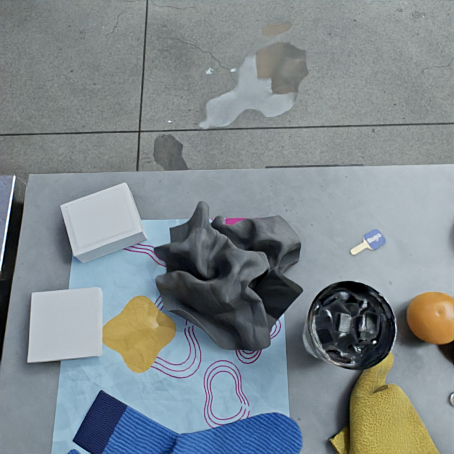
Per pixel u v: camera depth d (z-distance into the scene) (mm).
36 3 1873
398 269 594
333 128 1637
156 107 1688
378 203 626
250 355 562
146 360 564
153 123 1664
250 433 528
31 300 594
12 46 1802
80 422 542
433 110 1650
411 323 534
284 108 1670
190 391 550
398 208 623
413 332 539
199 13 1832
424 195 628
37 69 1761
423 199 626
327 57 1741
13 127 1676
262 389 549
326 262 600
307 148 1612
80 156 1627
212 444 526
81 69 1755
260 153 1610
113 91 1717
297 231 616
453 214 618
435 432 528
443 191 630
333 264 599
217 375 556
